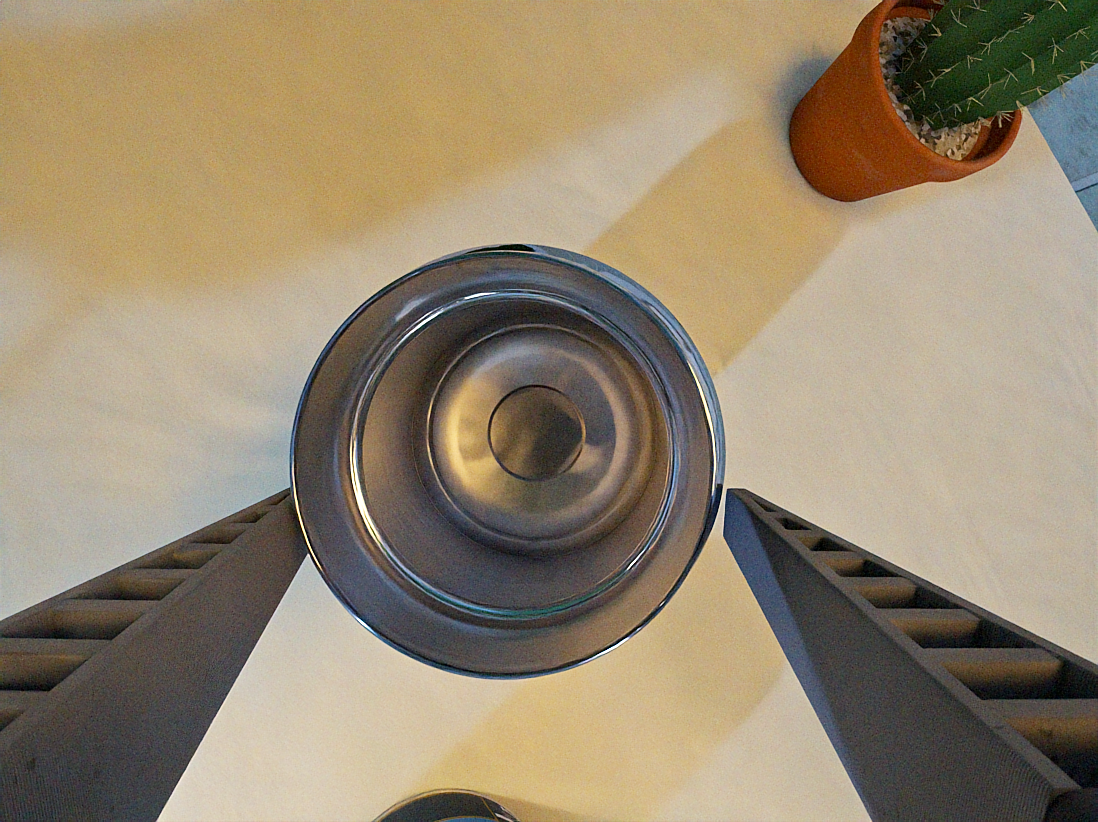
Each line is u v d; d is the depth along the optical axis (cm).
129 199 29.2
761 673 36.0
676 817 33.9
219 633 10.6
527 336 25.3
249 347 30.1
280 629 29.4
